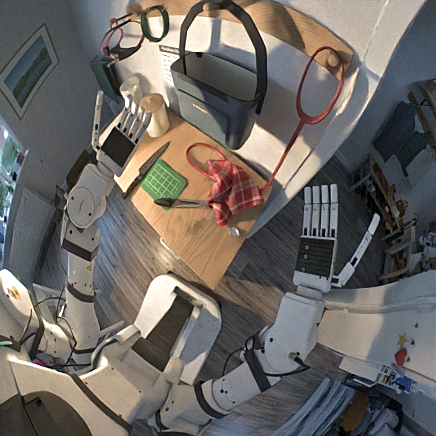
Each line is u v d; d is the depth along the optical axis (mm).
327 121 273
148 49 475
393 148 661
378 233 1254
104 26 421
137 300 1153
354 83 149
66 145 1255
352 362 604
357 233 1283
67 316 235
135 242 1310
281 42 220
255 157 571
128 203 1426
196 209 556
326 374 798
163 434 104
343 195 1432
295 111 325
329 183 1478
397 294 218
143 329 767
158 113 563
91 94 1241
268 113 392
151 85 677
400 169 667
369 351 265
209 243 519
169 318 577
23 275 778
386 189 909
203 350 737
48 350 85
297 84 270
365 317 524
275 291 1171
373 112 776
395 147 620
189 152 631
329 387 682
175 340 470
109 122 1701
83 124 1359
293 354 154
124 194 557
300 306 185
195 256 506
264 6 162
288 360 158
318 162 355
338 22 82
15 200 592
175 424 146
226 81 371
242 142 388
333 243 206
